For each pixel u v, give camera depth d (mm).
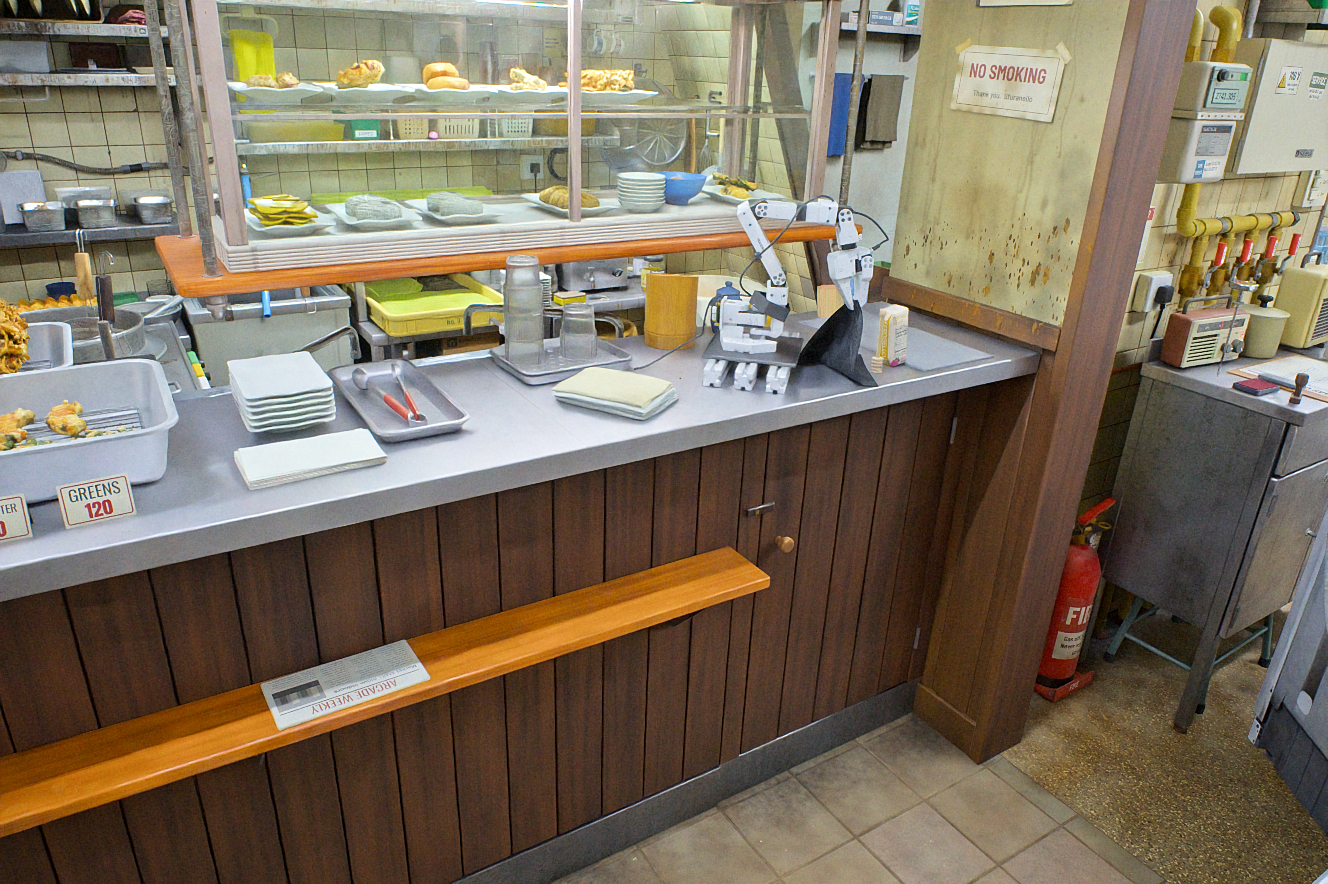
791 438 1645
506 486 1198
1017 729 2093
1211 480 2004
